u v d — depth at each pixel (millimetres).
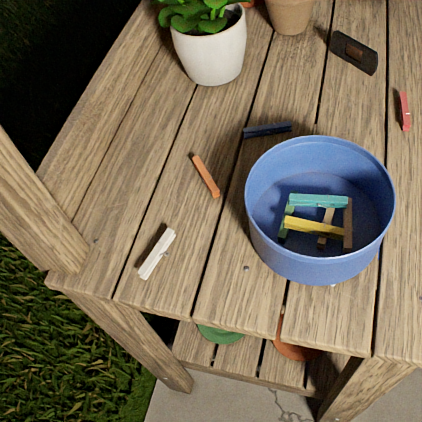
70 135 568
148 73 758
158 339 895
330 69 697
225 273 521
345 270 463
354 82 672
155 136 666
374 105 639
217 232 554
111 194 614
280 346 1036
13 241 505
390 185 471
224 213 569
